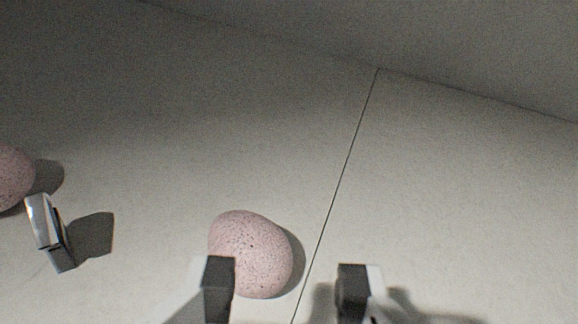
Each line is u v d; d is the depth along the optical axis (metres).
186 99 0.484
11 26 0.546
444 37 0.527
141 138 0.431
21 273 0.315
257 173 0.417
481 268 0.370
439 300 0.343
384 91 0.545
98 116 0.446
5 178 0.321
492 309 0.343
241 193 0.396
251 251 0.289
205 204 0.382
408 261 0.366
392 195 0.418
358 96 0.530
